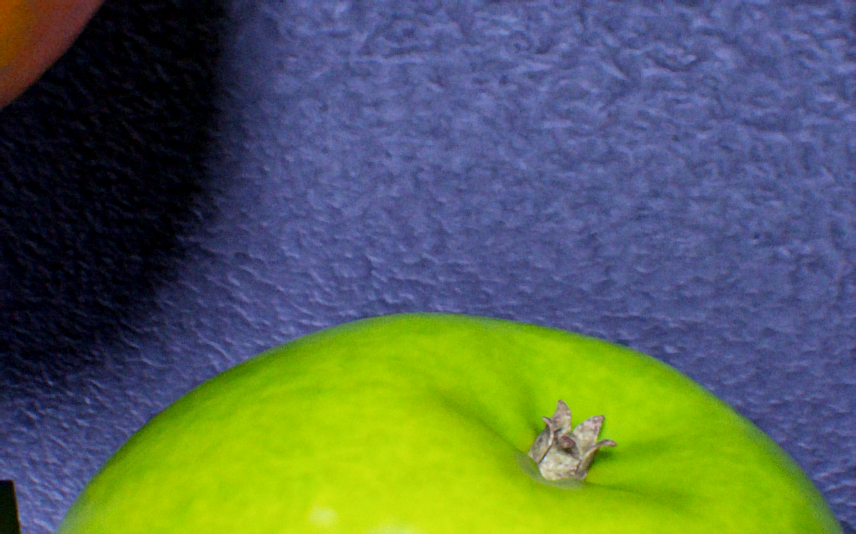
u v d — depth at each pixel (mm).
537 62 168
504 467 148
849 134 164
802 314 179
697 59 163
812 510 158
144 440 162
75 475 226
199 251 195
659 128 169
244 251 194
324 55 174
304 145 182
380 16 170
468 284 188
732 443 161
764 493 155
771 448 163
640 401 166
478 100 173
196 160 187
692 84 165
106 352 210
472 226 183
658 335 185
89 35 181
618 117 170
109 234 197
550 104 171
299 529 143
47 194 196
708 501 152
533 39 167
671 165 172
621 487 156
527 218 180
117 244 198
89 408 217
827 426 187
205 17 175
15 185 197
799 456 191
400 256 188
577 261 182
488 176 178
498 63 169
